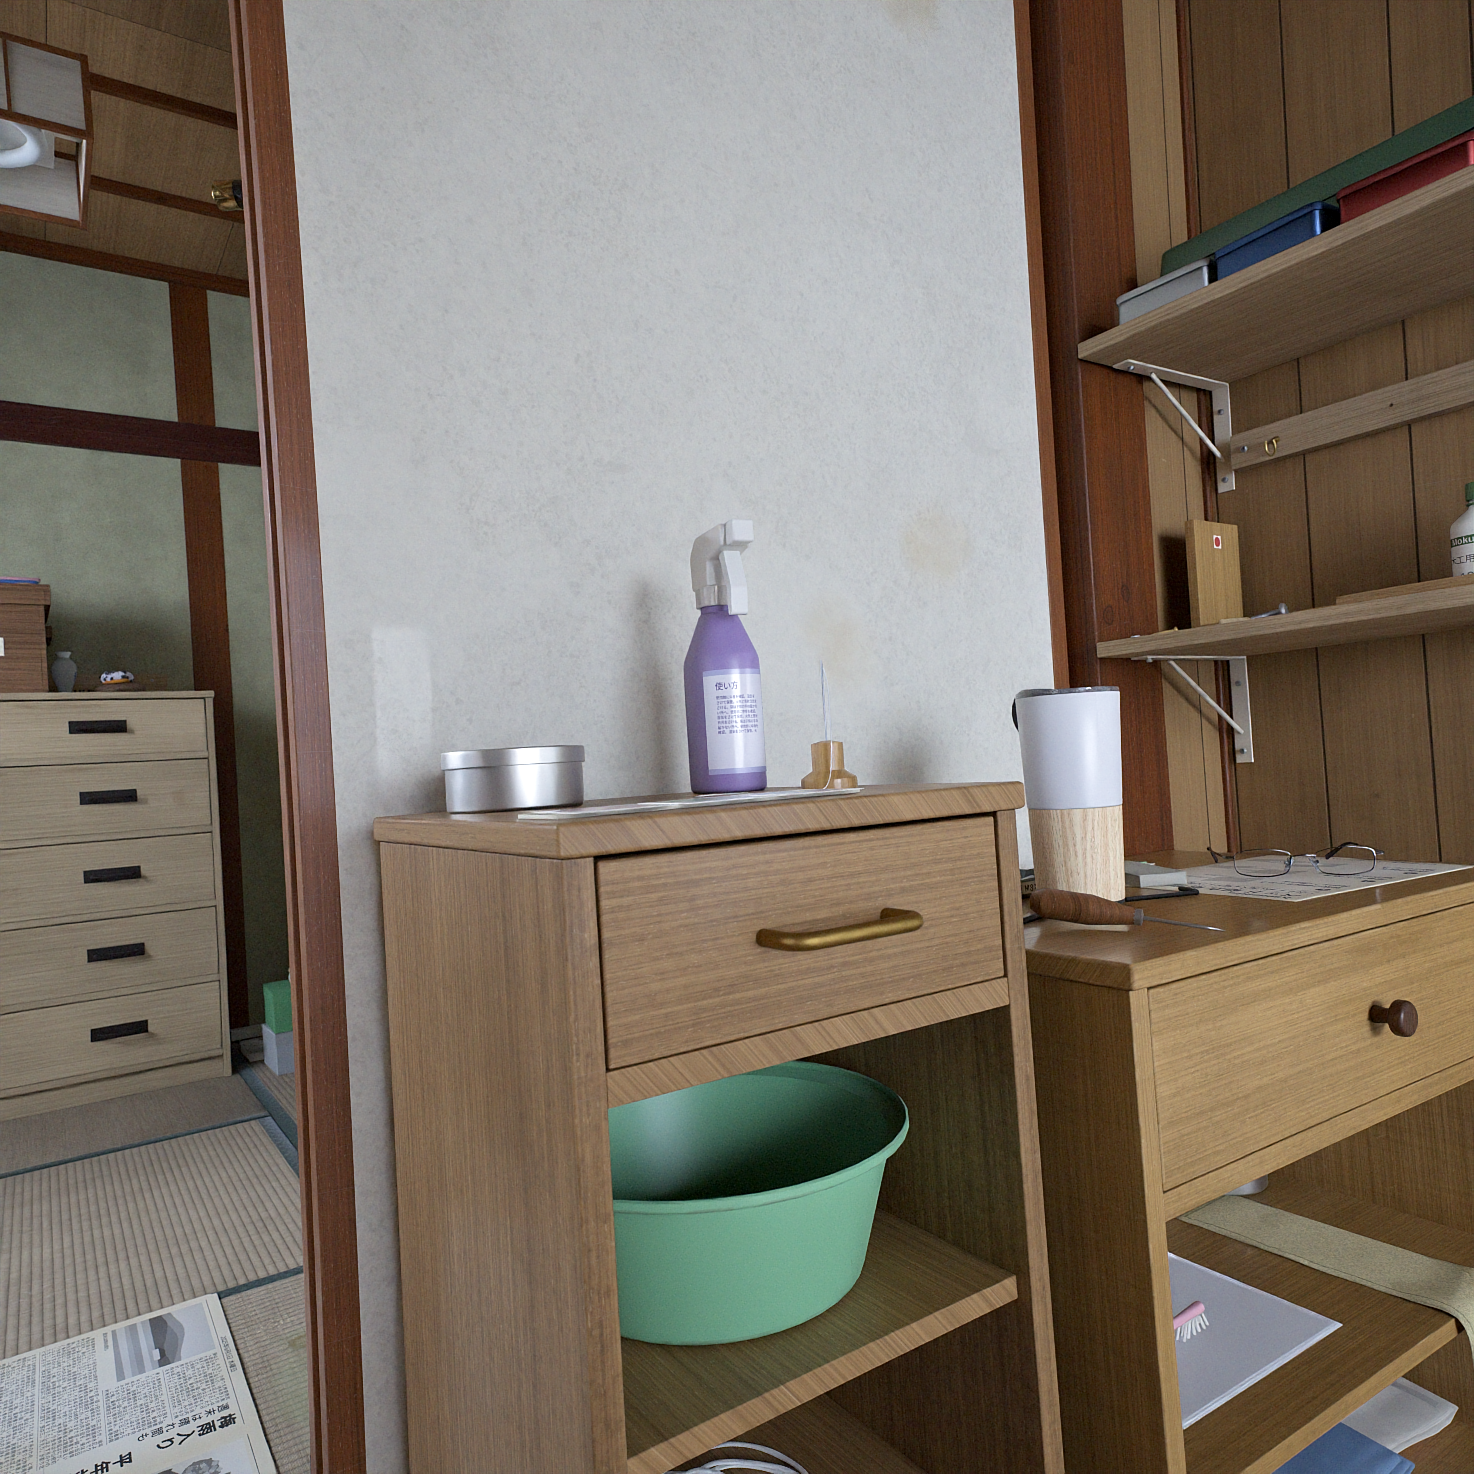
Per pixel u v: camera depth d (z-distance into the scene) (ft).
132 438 10.487
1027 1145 2.240
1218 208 4.590
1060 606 4.264
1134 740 4.279
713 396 3.384
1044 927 2.695
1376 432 4.084
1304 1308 3.040
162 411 10.708
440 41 2.940
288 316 2.674
